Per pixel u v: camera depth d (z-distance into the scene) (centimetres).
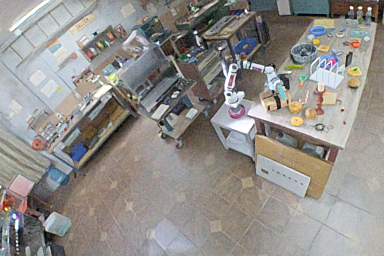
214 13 449.6
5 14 135.4
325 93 123.6
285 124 136.4
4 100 243.0
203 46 259.6
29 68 257.8
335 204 147.3
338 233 131.9
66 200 311.7
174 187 235.7
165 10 394.8
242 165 215.8
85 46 312.4
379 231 115.4
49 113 305.6
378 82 195.3
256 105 160.4
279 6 388.6
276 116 144.4
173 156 269.2
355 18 292.3
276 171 176.3
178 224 201.9
